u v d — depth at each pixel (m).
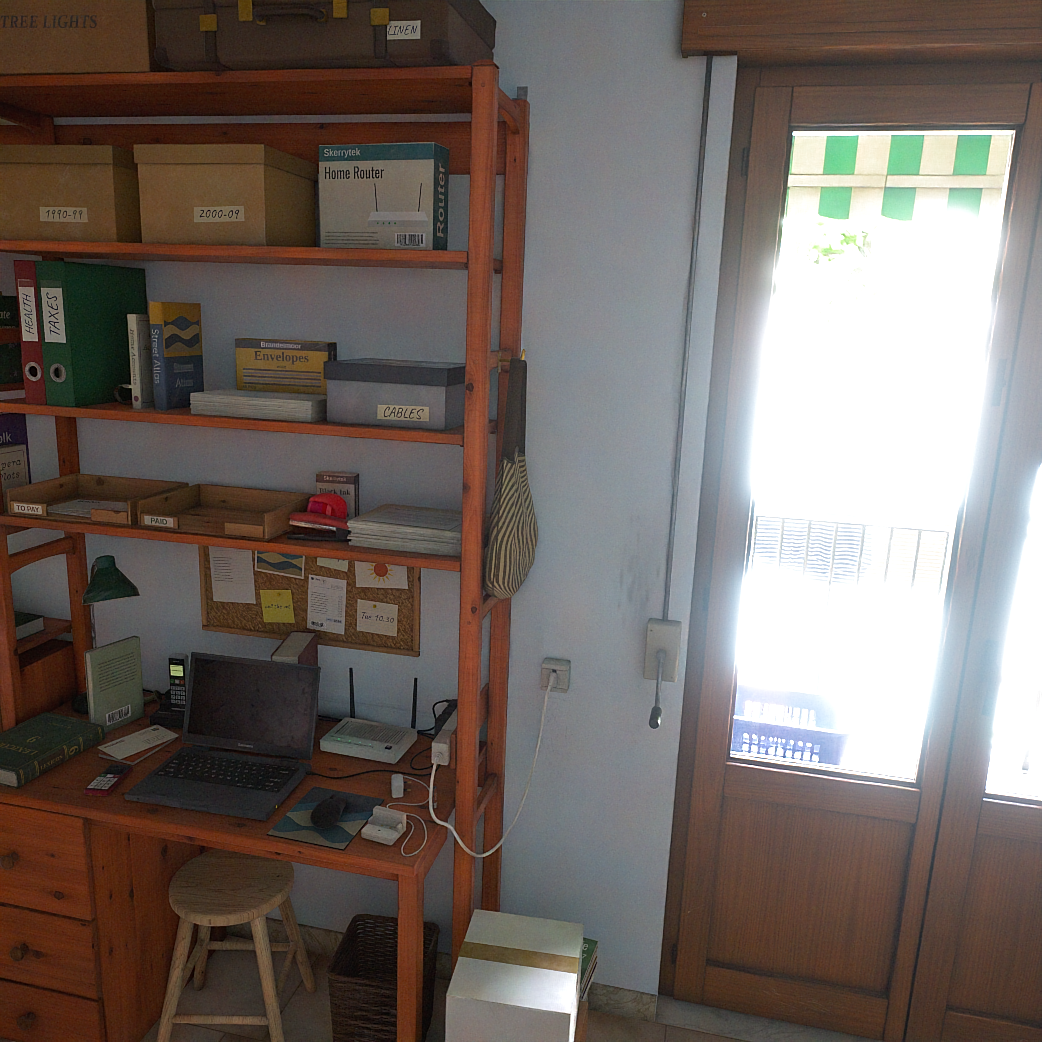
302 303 2.175
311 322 2.180
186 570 2.412
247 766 2.084
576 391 2.069
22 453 2.289
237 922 2.057
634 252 1.974
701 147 1.877
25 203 1.967
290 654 2.162
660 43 1.872
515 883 2.388
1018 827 2.127
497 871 2.339
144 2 1.784
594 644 2.192
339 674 2.374
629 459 2.075
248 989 2.433
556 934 1.953
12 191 1.967
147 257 2.059
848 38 1.740
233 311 2.220
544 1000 1.764
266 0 1.676
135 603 2.473
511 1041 1.768
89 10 1.809
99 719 2.239
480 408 1.804
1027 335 1.900
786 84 1.915
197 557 2.396
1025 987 2.234
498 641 2.197
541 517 2.153
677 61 1.872
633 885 2.310
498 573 1.879
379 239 1.890
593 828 2.301
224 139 2.116
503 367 1.997
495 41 1.945
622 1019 2.380
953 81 1.844
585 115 1.936
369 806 1.968
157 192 1.893
